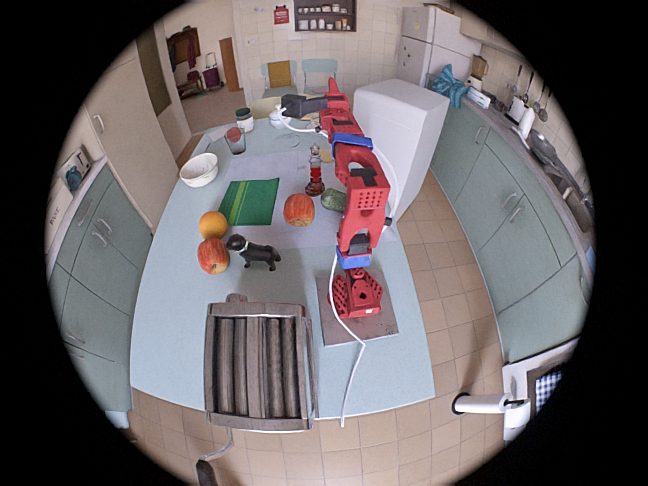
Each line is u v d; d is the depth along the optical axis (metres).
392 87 0.965
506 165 0.888
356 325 0.408
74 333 0.474
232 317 0.304
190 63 2.910
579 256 0.400
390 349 0.391
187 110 3.152
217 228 0.486
